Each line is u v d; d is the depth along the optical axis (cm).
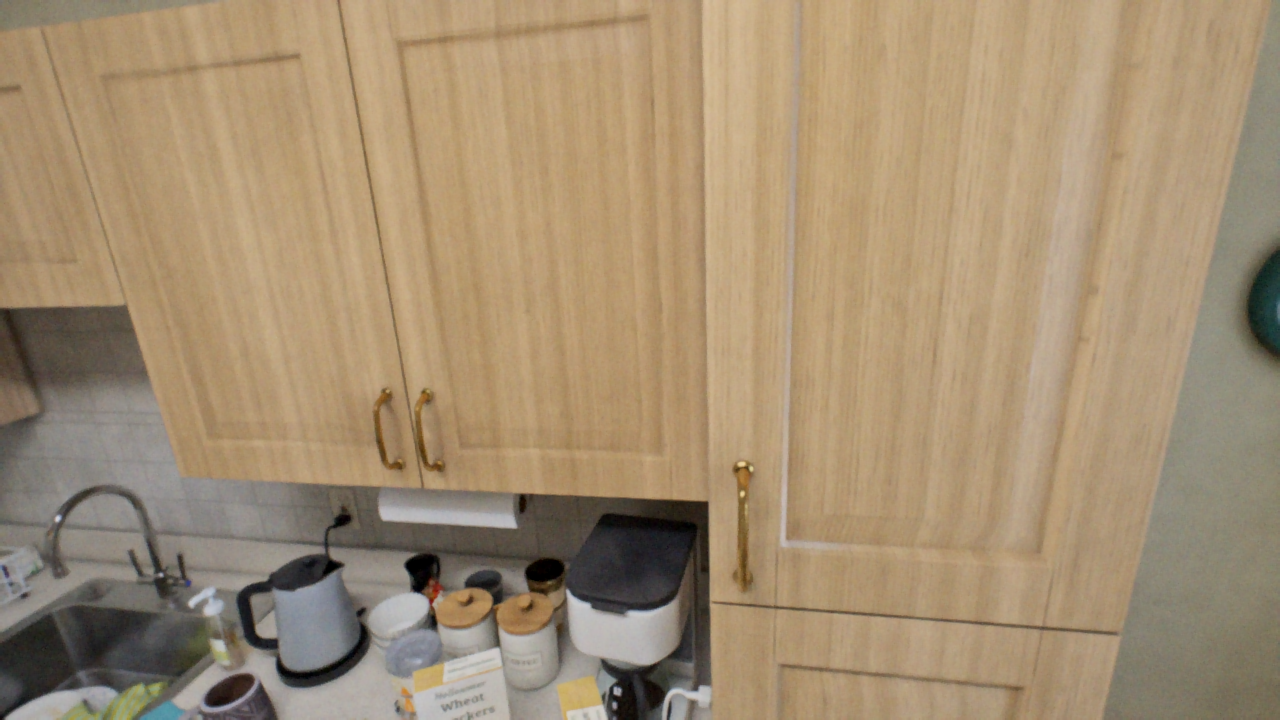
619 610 88.0
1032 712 61.9
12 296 105.2
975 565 58.1
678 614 93.2
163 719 107.9
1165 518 111.9
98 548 165.6
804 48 48.2
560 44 76.6
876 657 63.3
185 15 84.1
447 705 94.6
